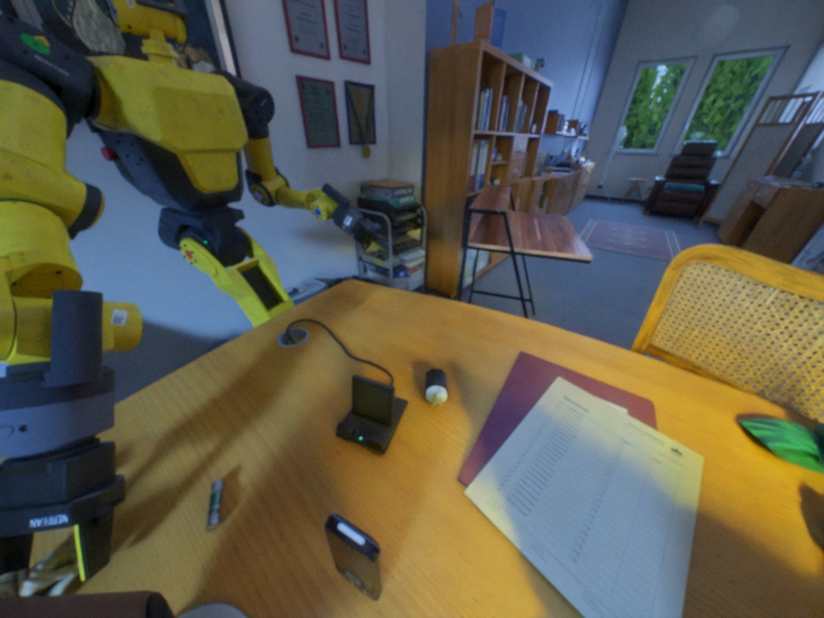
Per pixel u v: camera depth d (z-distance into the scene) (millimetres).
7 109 378
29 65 412
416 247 2039
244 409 455
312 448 398
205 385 499
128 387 1222
